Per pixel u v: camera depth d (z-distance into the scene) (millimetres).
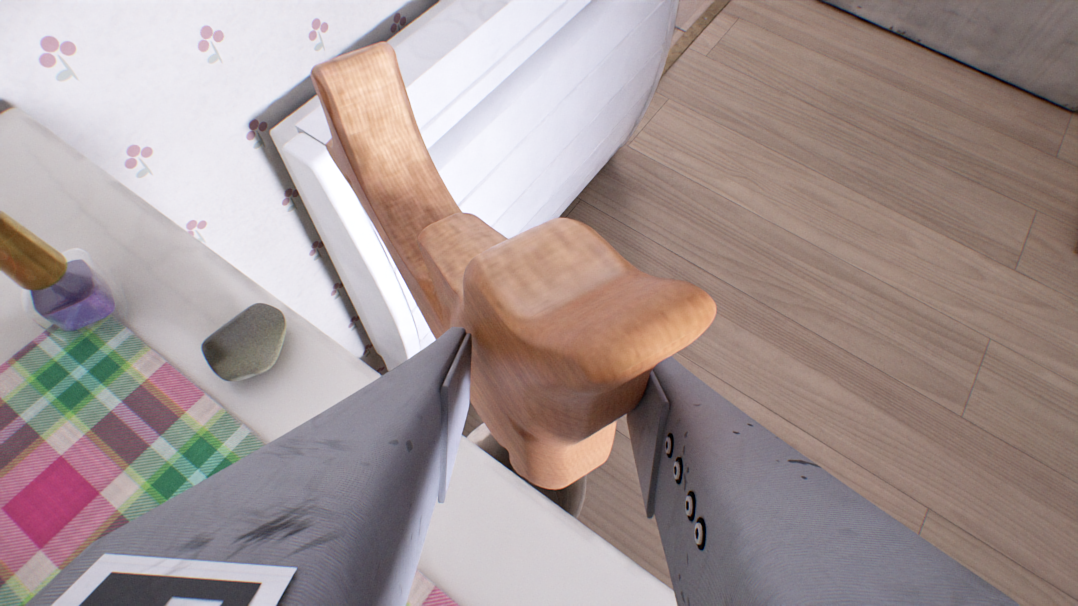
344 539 55
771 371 1093
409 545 75
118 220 303
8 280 284
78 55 366
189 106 445
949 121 1428
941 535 963
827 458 1018
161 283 286
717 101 1433
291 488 60
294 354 271
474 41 557
